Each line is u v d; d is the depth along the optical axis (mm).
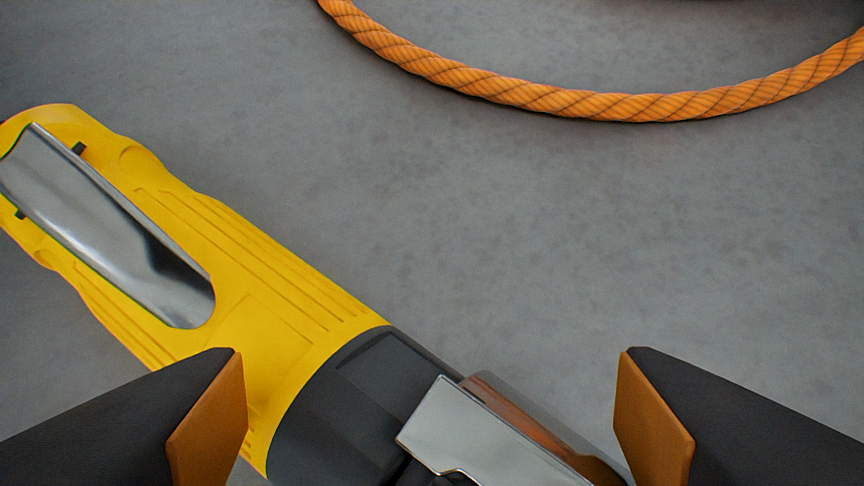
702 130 197
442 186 192
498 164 195
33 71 221
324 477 110
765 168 190
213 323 124
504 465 94
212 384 98
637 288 174
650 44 214
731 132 196
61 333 176
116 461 76
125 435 81
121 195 139
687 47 213
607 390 162
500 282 177
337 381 114
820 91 202
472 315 173
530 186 191
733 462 76
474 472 94
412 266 180
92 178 143
